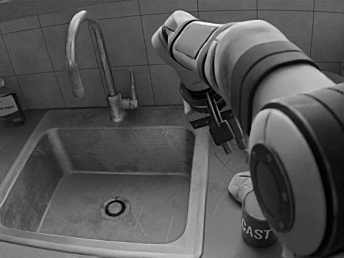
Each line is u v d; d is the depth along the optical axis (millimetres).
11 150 911
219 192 717
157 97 994
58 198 972
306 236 113
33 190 886
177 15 365
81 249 624
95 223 887
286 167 116
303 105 119
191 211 681
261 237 564
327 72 652
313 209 106
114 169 1035
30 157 888
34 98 1048
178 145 951
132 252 613
